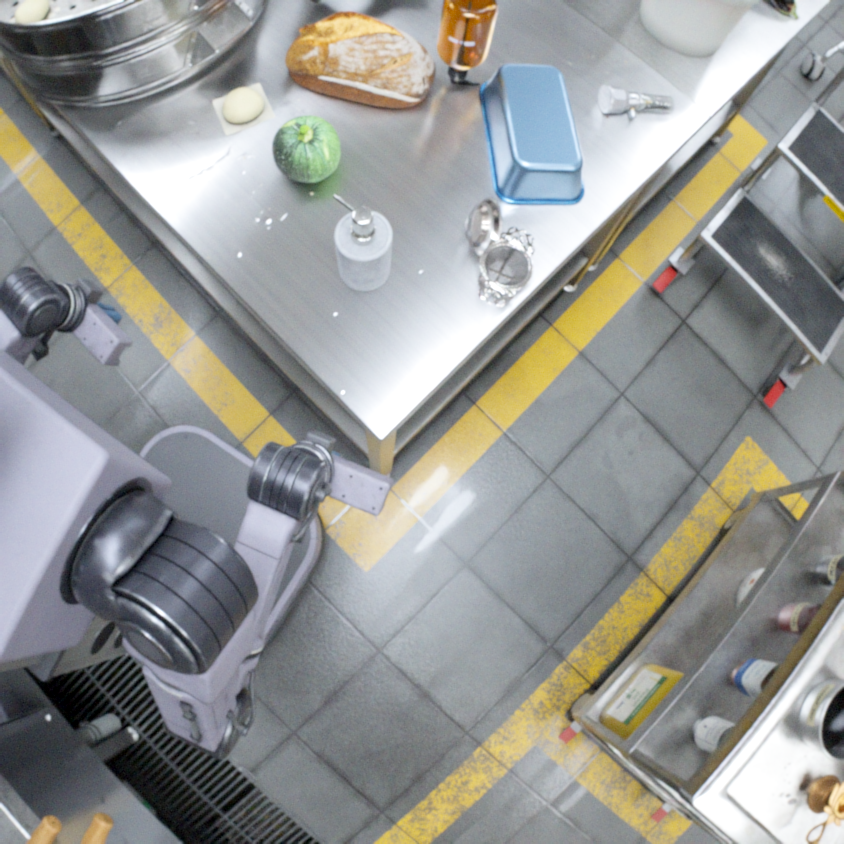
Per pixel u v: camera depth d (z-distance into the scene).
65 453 0.444
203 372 1.710
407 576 1.631
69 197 1.801
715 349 1.797
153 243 1.779
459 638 1.605
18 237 1.768
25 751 0.941
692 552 1.675
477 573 1.641
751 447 1.743
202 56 0.940
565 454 1.713
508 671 1.593
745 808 0.828
